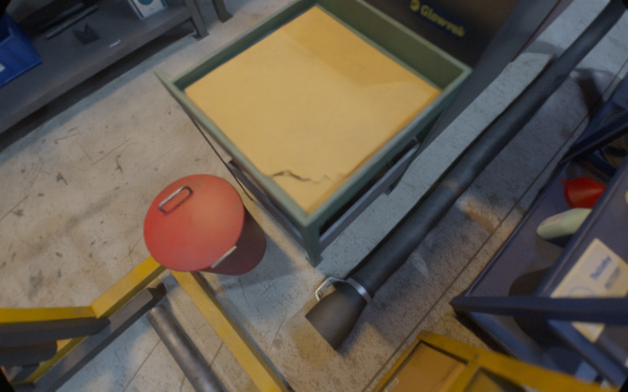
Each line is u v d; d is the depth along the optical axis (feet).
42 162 4.309
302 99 2.134
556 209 3.352
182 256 2.352
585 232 2.047
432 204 3.633
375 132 2.017
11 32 3.795
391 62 2.262
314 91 2.161
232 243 2.402
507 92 4.679
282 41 2.365
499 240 3.761
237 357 2.843
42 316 2.429
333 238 2.966
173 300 3.541
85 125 4.552
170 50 5.142
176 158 4.298
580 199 3.272
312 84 2.187
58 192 4.117
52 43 4.448
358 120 2.056
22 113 4.017
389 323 3.409
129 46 4.440
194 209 2.484
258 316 3.460
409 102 2.111
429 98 2.123
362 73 2.223
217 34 5.275
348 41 2.355
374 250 3.740
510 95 4.655
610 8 4.084
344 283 3.369
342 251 3.742
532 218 3.315
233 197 2.552
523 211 3.906
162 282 3.624
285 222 2.550
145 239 2.425
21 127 4.561
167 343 3.112
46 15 4.711
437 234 3.805
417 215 3.616
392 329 3.384
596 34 4.354
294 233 2.602
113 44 4.362
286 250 3.757
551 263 3.119
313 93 2.154
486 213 3.904
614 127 3.230
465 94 2.840
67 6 4.779
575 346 1.783
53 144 4.427
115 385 3.206
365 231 3.837
